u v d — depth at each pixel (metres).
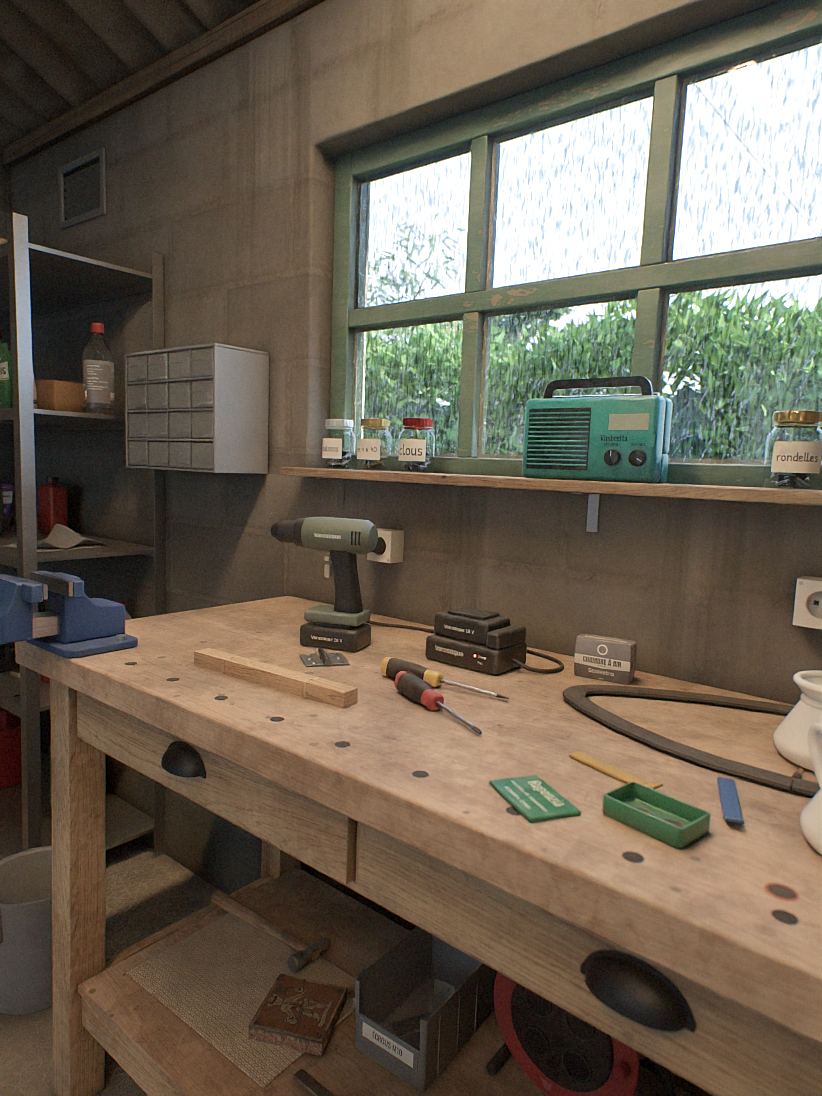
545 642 1.365
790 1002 0.517
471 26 1.384
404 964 1.350
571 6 1.256
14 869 1.763
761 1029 0.585
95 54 2.116
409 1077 1.179
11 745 2.465
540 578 1.363
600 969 0.655
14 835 2.175
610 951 0.662
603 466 1.211
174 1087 1.176
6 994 1.616
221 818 2.075
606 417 1.202
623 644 1.155
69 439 2.508
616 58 1.283
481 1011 1.302
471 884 0.761
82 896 1.366
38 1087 1.447
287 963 1.444
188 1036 1.264
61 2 2.008
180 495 2.104
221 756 0.938
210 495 2.012
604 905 0.603
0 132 2.598
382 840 0.840
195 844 2.169
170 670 1.146
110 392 2.120
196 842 2.164
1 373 1.927
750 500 1.041
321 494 1.728
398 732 0.916
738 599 1.141
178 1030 1.276
